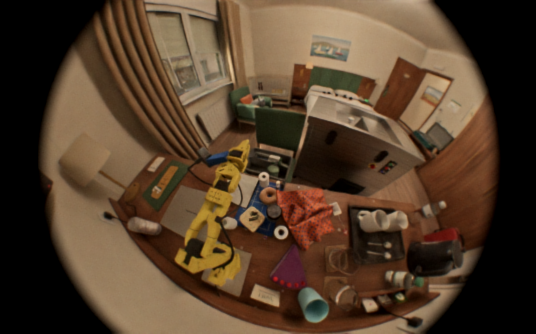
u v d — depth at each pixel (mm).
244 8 1254
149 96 591
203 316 116
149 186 477
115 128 468
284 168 797
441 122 853
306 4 1105
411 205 359
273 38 1943
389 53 1278
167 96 792
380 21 811
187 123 1046
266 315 169
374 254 265
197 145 1365
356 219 368
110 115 400
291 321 151
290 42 1948
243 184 503
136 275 115
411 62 1094
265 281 257
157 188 471
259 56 2378
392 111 2169
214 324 104
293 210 402
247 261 290
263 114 772
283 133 827
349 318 132
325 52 1915
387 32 935
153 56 459
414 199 993
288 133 810
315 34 1643
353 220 368
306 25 1537
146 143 786
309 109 1780
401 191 1121
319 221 339
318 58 2086
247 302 210
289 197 449
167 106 772
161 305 86
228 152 255
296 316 173
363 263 245
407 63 1121
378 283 191
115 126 464
